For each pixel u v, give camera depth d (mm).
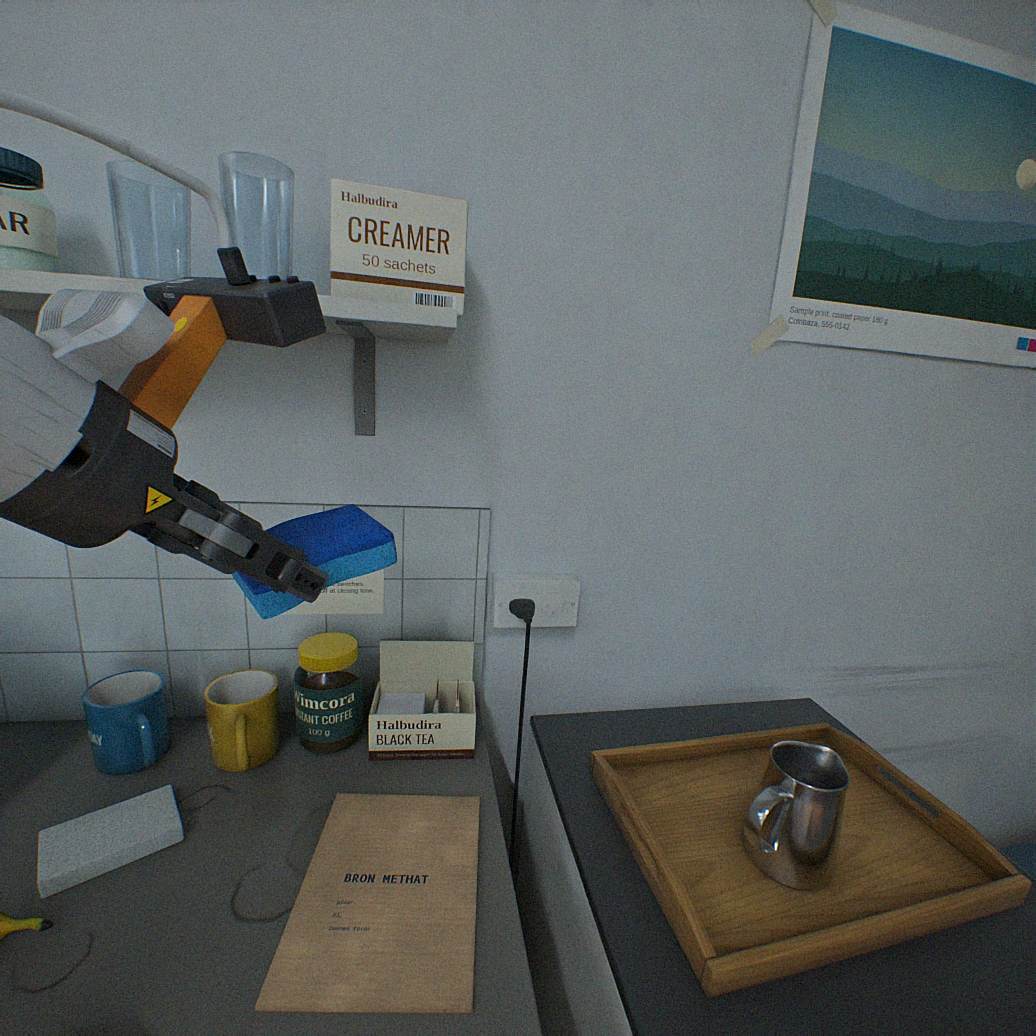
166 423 261
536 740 692
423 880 473
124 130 524
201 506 259
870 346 745
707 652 830
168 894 442
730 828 544
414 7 546
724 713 769
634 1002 383
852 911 456
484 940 427
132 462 231
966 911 453
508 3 562
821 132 659
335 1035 353
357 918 433
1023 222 748
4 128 503
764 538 798
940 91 673
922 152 691
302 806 551
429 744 633
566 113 601
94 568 612
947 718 982
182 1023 351
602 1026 435
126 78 513
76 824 479
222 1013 360
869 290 724
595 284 656
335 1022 361
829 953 413
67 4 488
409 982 387
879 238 709
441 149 585
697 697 849
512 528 715
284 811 543
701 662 833
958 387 800
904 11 643
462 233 503
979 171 714
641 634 797
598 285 657
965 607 919
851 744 662
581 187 624
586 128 609
